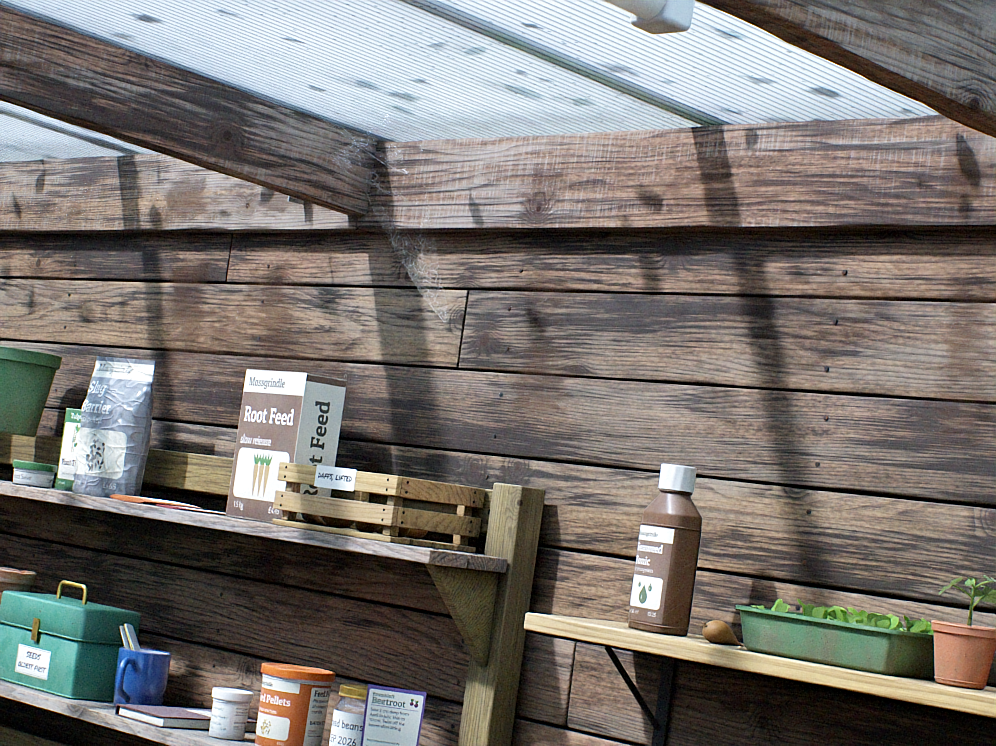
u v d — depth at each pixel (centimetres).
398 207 349.4
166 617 384.2
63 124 394.9
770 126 295.4
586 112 312.6
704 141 303.6
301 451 341.5
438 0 269.9
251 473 349.3
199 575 378.9
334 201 350.9
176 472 381.7
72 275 422.2
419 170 346.9
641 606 283.7
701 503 299.0
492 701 313.8
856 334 284.0
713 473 298.2
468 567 310.4
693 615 297.1
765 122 299.3
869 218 281.1
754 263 298.2
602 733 306.1
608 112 310.2
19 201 434.1
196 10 296.7
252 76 329.4
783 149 293.1
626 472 309.9
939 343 274.4
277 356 371.8
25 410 403.7
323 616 353.3
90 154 419.8
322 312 364.7
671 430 304.8
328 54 307.2
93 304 415.4
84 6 306.1
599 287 318.9
